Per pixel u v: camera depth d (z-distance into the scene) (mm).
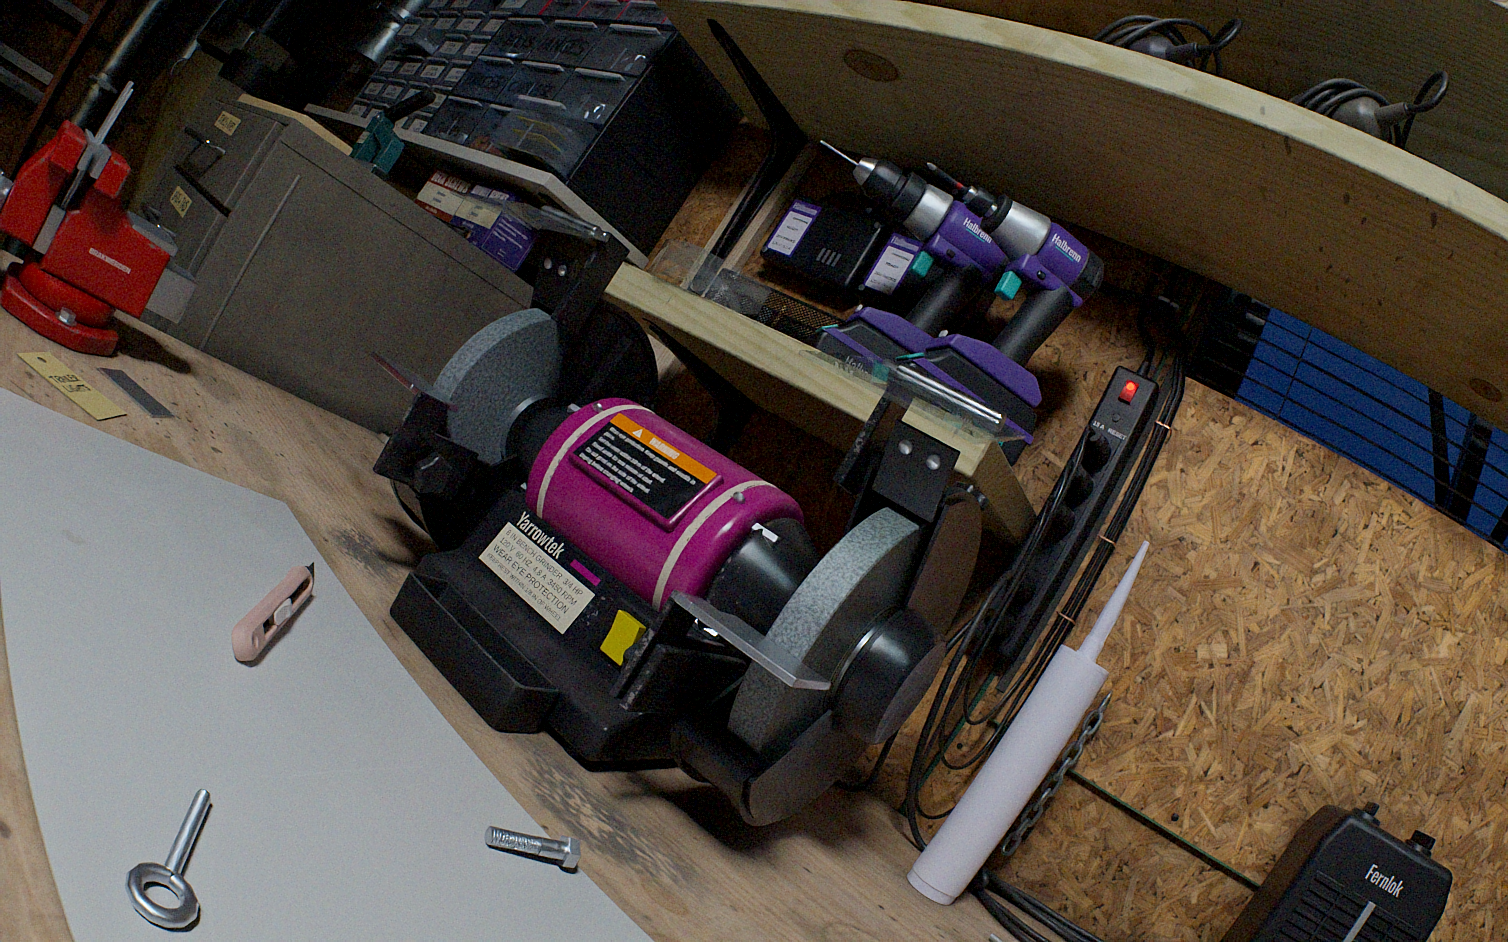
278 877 224
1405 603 590
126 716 237
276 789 269
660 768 560
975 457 604
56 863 152
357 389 1000
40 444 352
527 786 418
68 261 505
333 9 2438
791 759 466
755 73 977
